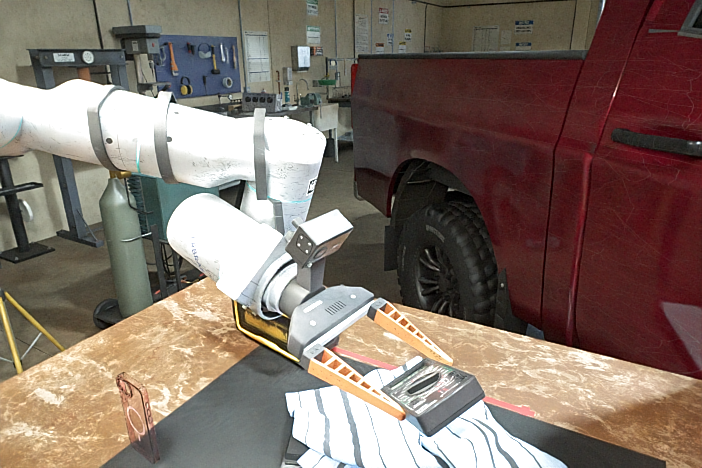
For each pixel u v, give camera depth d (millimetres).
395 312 616
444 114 2105
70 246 4189
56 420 906
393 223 2910
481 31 11034
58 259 3920
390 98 2580
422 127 2268
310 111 6364
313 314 566
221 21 5719
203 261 633
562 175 1522
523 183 1697
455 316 2399
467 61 1989
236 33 5952
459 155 2013
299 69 6958
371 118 2828
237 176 667
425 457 761
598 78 1406
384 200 2823
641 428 869
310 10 7121
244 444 843
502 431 836
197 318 1254
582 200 1464
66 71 4299
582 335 1570
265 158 652
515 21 10617
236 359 1082
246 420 898
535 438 848
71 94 603
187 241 644
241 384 997
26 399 963
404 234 2656
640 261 1311
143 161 633
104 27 4527
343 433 825
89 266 3780
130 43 4511
